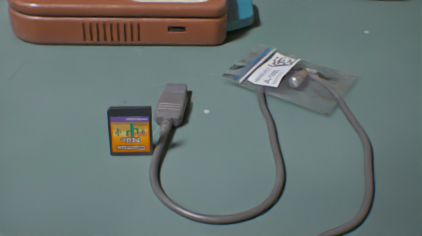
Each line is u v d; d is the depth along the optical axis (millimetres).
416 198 324
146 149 342
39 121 367
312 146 356
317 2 504
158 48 438
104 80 404
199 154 347
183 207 308
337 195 324
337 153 351
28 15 427
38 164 336
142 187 324
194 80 407
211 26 432
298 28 468
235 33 459
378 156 350
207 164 341
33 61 420
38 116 371
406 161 348
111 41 436
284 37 456
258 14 484
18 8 424
